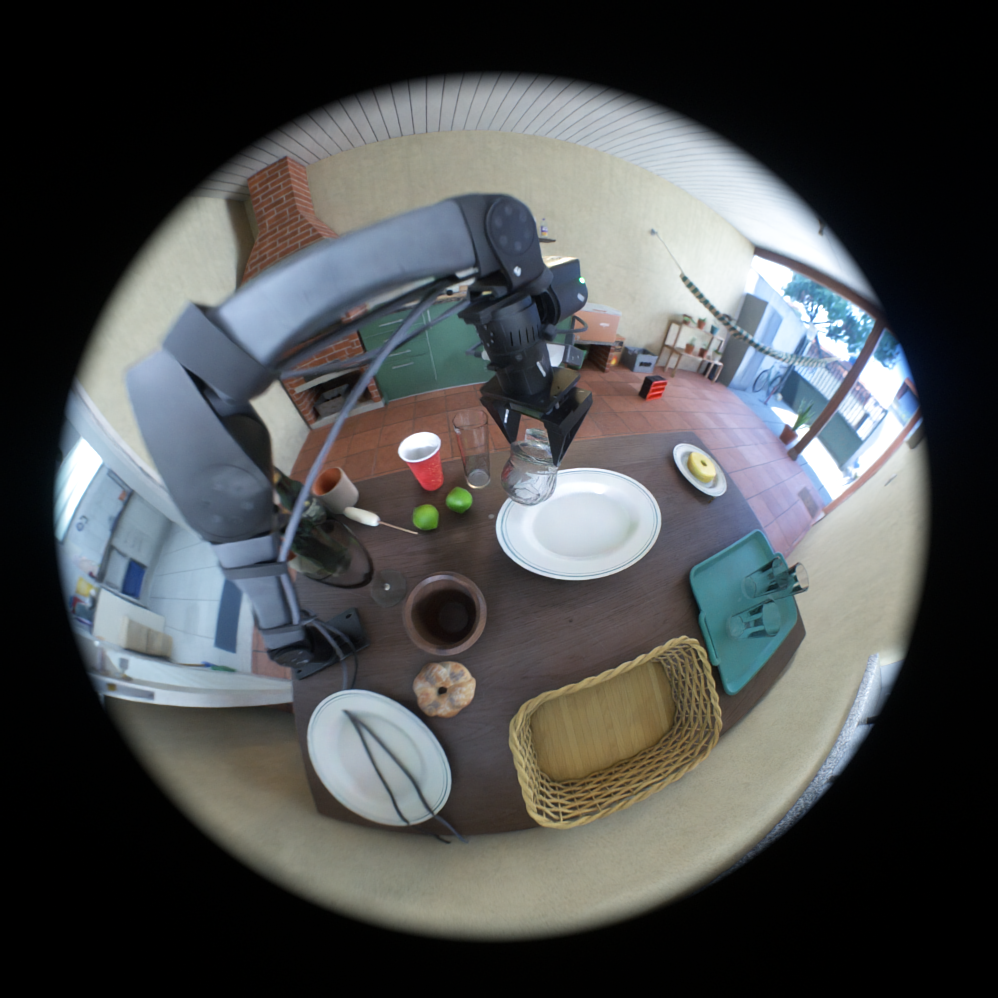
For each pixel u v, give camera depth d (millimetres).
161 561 1063
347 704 236
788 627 214
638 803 124
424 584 268
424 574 381
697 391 2294
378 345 1550
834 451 1580
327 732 204
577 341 1943
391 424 1869
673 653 240
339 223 758
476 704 264
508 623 333
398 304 127
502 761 209
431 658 304
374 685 274
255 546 110
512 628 328
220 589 1007
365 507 465
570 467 502
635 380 2281
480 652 309
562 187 758
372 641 315
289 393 1562
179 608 822
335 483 466
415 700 265
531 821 138
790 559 836
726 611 288
